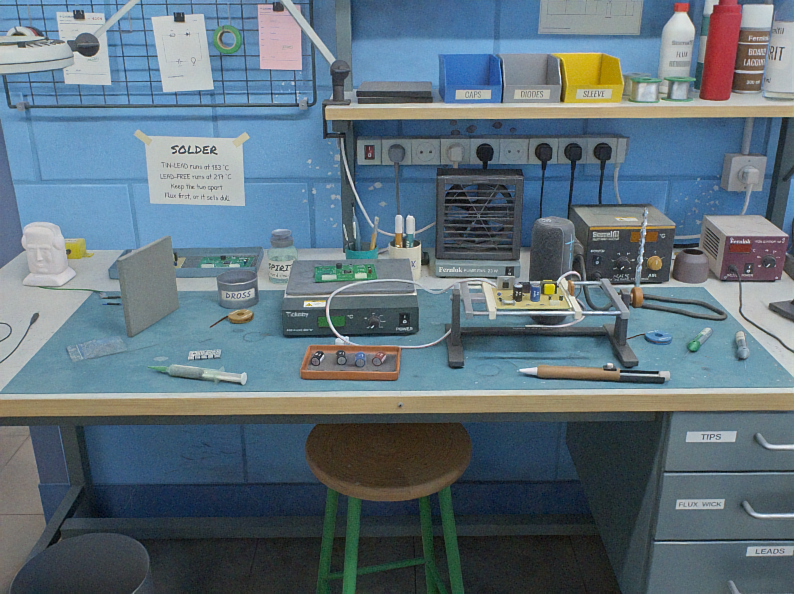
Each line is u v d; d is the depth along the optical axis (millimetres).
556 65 1519
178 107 1695
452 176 1584
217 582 1940
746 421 1211
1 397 1187
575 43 1676
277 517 1866
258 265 1678
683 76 1582
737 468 1242
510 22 1660
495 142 1698
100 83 1671
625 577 1436
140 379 1233
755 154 1751
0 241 1835
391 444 1469
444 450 1450
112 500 2083
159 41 1641
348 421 1256
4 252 1845
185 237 1826
